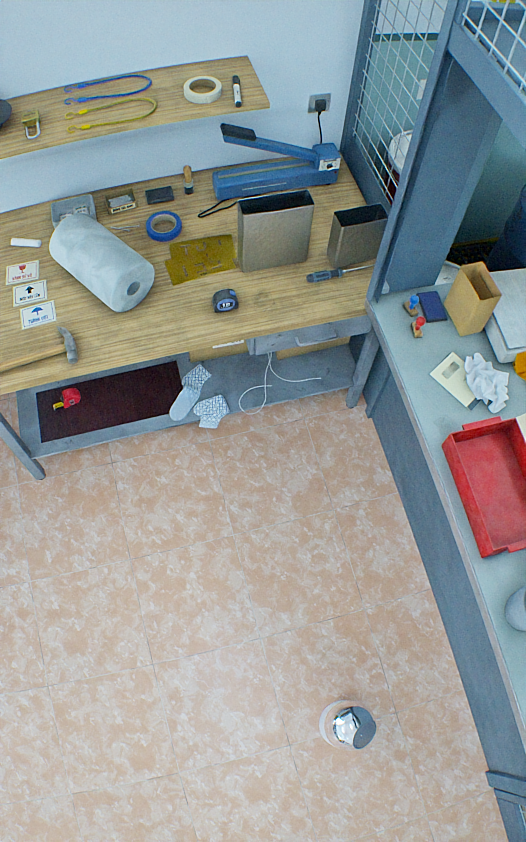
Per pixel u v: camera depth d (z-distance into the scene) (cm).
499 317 158.4
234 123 188.0
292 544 231.3
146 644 213.6
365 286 183.5
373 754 199.8
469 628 195.9
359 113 191.2
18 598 217.9
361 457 247.0
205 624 217.6
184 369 237.8
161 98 154.3
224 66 161.7
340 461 246.0
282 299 180.2
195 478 240.8
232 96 155.3
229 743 200.2
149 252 186.1
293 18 156.4
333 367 240.6
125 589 221.6
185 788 192.8
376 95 190.0
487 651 184.3
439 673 212.4
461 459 142.1
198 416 229.8
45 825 183.9
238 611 220.1
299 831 187.8
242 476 241.9
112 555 226.7
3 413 249.2
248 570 226.6
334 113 193.7
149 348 171.6
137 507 234.9
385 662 213.8
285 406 255.2
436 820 189.7
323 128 198.9
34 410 228.3
